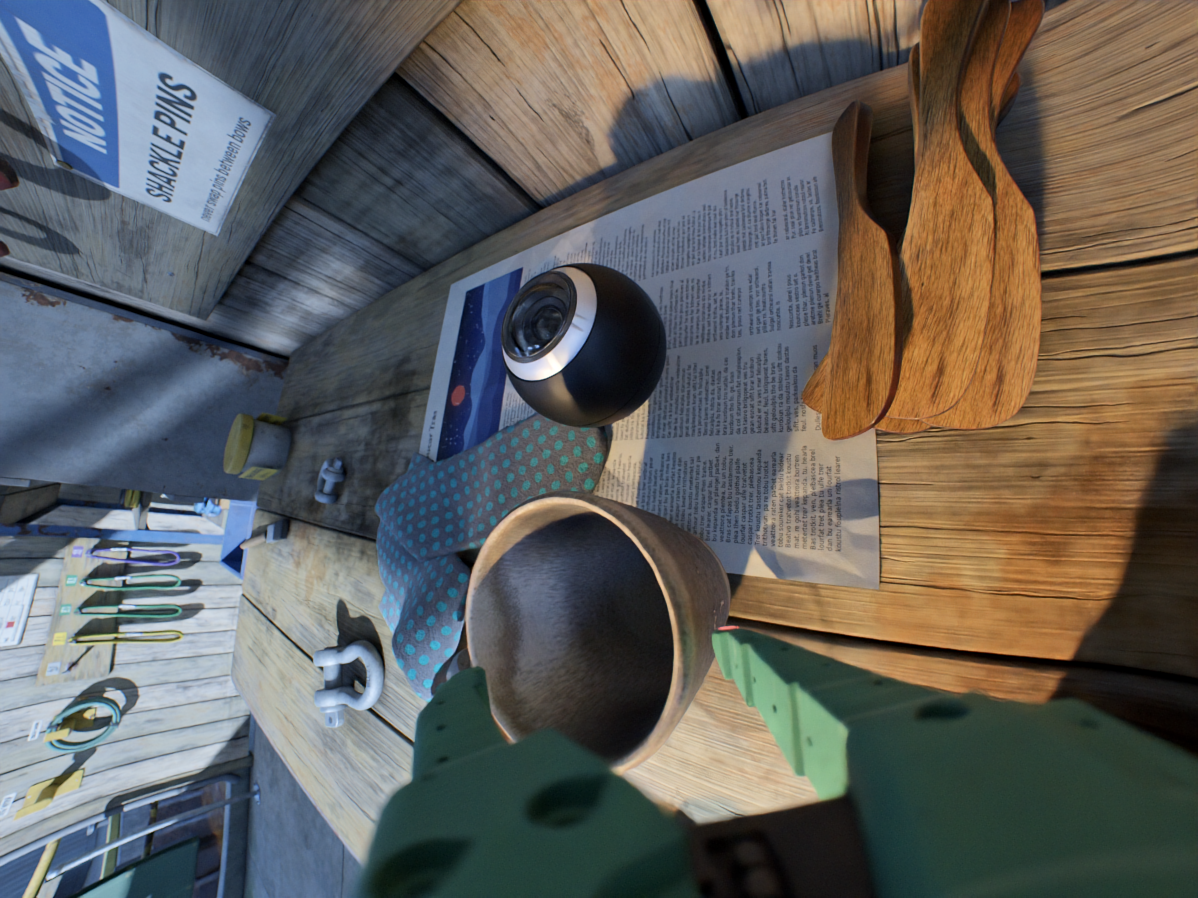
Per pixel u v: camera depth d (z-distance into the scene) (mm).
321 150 244
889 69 173
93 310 491
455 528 275
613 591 188
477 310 332
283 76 188
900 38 171
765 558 166
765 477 173
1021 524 118
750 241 200
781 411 175
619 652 166
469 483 279
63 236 318
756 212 201
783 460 170
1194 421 94
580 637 164
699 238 219
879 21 166
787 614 156
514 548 144
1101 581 101
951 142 115
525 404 272
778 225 193
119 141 218
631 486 211
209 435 631
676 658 91
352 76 192
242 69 181
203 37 162
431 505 290
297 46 172
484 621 137
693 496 190
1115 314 109
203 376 624
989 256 110
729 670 87
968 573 125
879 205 166
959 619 123
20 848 1735
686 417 201
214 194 277
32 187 257
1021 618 112
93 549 2007
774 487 170
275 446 541
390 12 160
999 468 125
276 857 2211
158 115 202
